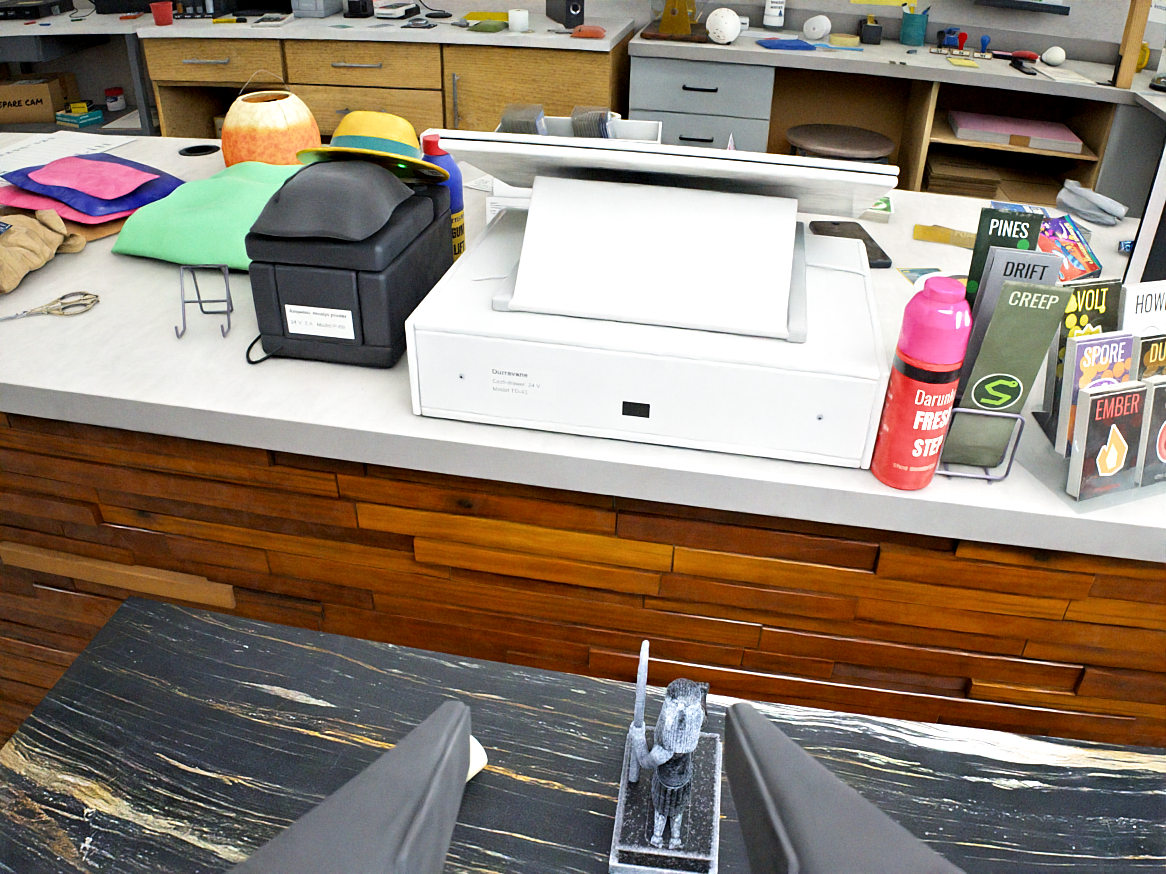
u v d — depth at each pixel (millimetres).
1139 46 2386
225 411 843
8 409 895
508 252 928
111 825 507
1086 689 847
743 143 2744
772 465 792
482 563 897
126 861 488
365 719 587
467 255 921
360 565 946
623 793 521
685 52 2615
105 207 1226
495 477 824
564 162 801
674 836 493
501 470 819
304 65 2851
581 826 525
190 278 1101
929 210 1400
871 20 2830
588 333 777
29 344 946
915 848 111
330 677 616
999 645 853
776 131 3156
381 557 934
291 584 974
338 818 119
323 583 969
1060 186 2890
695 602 889
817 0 2916
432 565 927
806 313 795
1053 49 2652
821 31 2785
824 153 2757
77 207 1221
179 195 1159
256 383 887
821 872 107
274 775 546
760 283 780
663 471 788
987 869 501
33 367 904
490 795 542
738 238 790
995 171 2773
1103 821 526
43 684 1182
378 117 924
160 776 539
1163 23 2732
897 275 1168
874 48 2734
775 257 783
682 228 797
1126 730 868
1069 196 1442
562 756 568
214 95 3332
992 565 791
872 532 810
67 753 548
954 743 580
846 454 779
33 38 2986
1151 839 514
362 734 577
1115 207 1391
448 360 801
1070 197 1440
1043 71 2555
